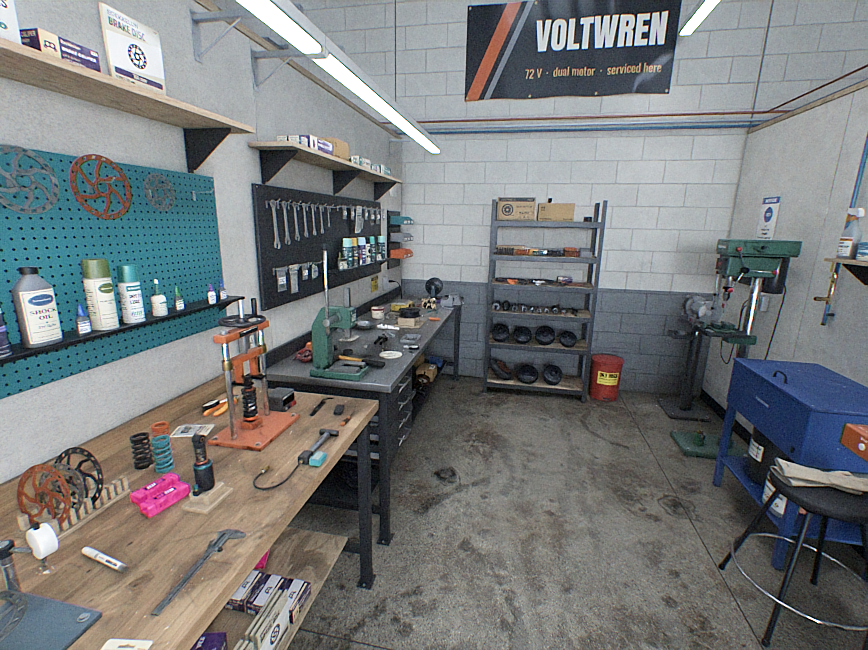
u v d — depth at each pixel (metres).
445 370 4.661
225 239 1.811
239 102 1.841
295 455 1.361
